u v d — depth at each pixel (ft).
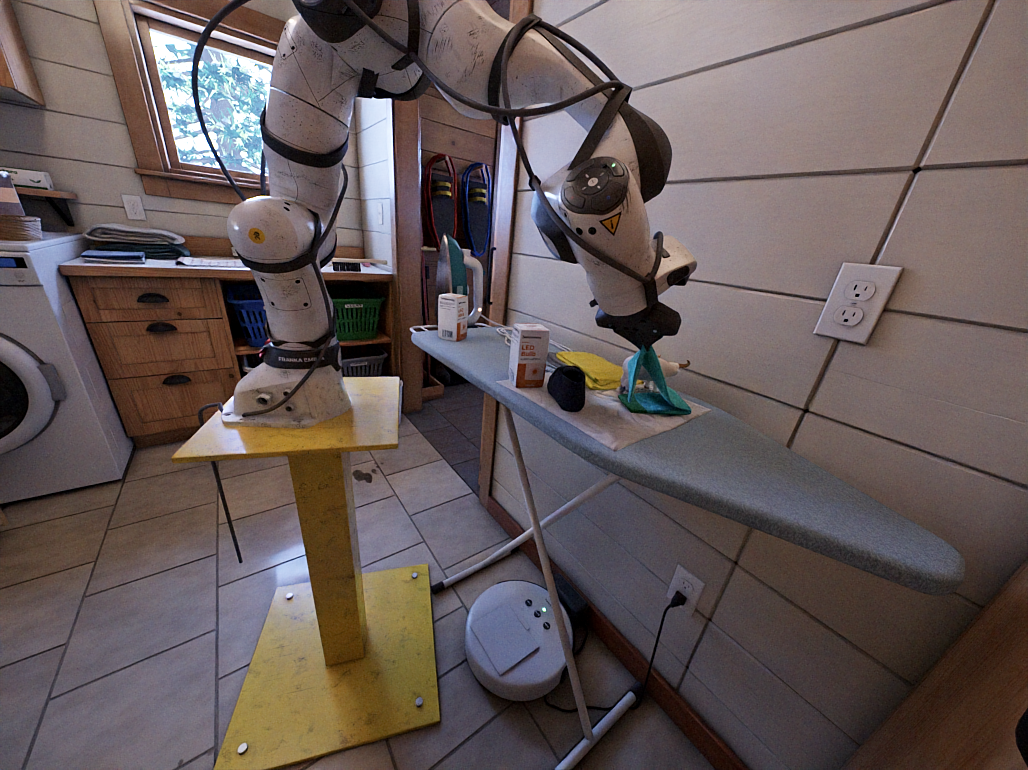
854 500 1.530
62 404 4.609
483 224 9.437
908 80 1.602
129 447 5.763
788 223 2.026
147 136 5.882
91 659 3.226
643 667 3.386
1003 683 1.176
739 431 2.052
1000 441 1.563
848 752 2.211
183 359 5.778
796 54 1.883
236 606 3.779
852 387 1.922
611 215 1.180
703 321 2.484
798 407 2.132
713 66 2.199
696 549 2.810
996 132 1.445
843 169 1.813
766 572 2.425
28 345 4.267
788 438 2.197
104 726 2.827
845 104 1.770
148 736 2.798
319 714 2.988
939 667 1.724
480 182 9.473
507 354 3.011
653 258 1.446
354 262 6.681
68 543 4.267
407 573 4.285
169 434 6.192
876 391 1.850
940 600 1.789
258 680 3.164
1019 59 1.379
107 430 5.084
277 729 2.876
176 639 3.439
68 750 2.686
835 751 2.267
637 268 1.395
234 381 6.272
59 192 5.124
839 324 1.906
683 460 1.701
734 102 2.134
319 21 1.437
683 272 1.519
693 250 2.464
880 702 2.047
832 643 2.188
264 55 6.598
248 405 2.207
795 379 2.116
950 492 1.704
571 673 2.998
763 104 2.026
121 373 5.394
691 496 1.524
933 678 1.714
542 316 3.804
